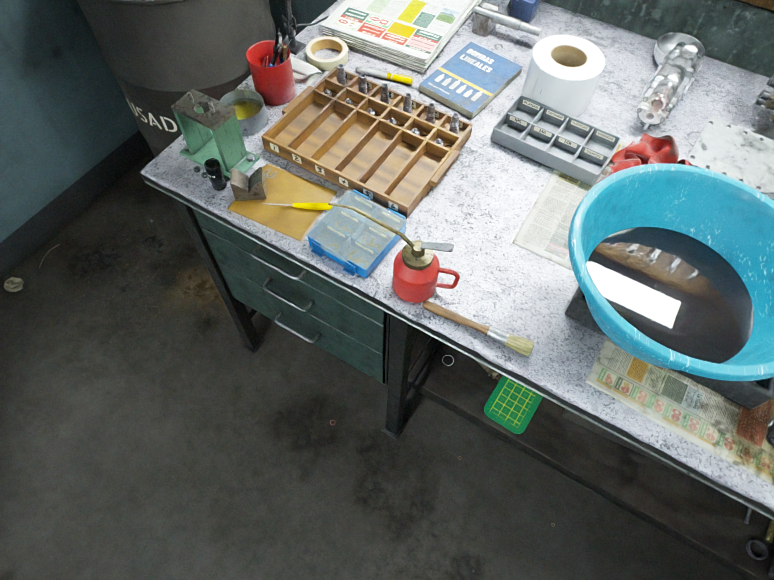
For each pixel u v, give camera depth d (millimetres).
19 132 1797
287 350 1865
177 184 1070
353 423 1736
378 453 1688
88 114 1992
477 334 909
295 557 1531
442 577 1512
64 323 1902
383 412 1757
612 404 849
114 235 2106
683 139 1166
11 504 1588
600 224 885
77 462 1655
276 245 1004
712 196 875
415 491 1631
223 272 1389
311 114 1171
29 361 1824
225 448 1686
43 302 1944
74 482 1624
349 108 1150
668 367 793
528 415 1554
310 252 990
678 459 814
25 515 1573
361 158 1105
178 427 1717
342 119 1165
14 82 1710
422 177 1081
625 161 1082
